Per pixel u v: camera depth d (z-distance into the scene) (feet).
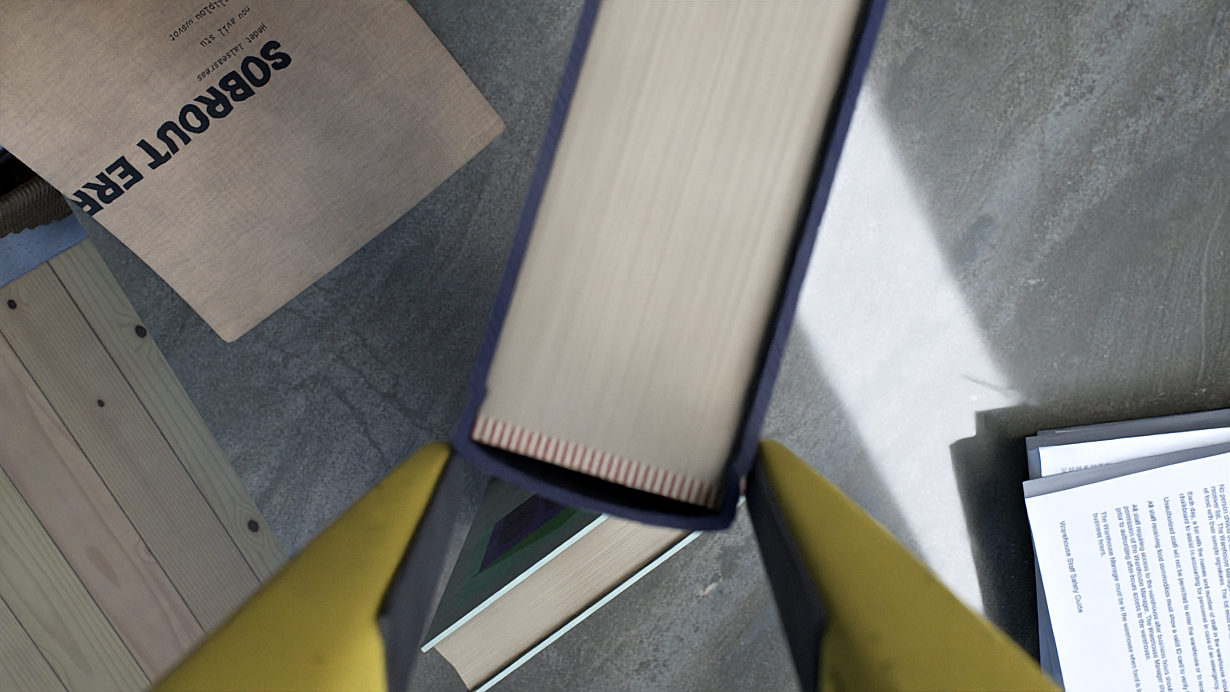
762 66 0.478
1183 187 1.904
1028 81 1.870
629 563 1.246
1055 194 1.902
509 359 0.472
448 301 1.908
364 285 1.900
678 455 0.473
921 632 0.313
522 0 1.831
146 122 1.678
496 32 1.838
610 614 2.006
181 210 1.785
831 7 0.479
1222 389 1.963
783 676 2.032
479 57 1.844
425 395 1.934
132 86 1.636
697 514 0.472
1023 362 1.947
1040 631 1.934
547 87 1.854
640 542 1.242
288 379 1.924
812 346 1.935
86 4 1.563
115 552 4.837
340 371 1.923
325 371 1.923
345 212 1.865
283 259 1.868
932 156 1.887
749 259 0.476
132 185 1.724
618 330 0.473
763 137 0.477
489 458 0.461
